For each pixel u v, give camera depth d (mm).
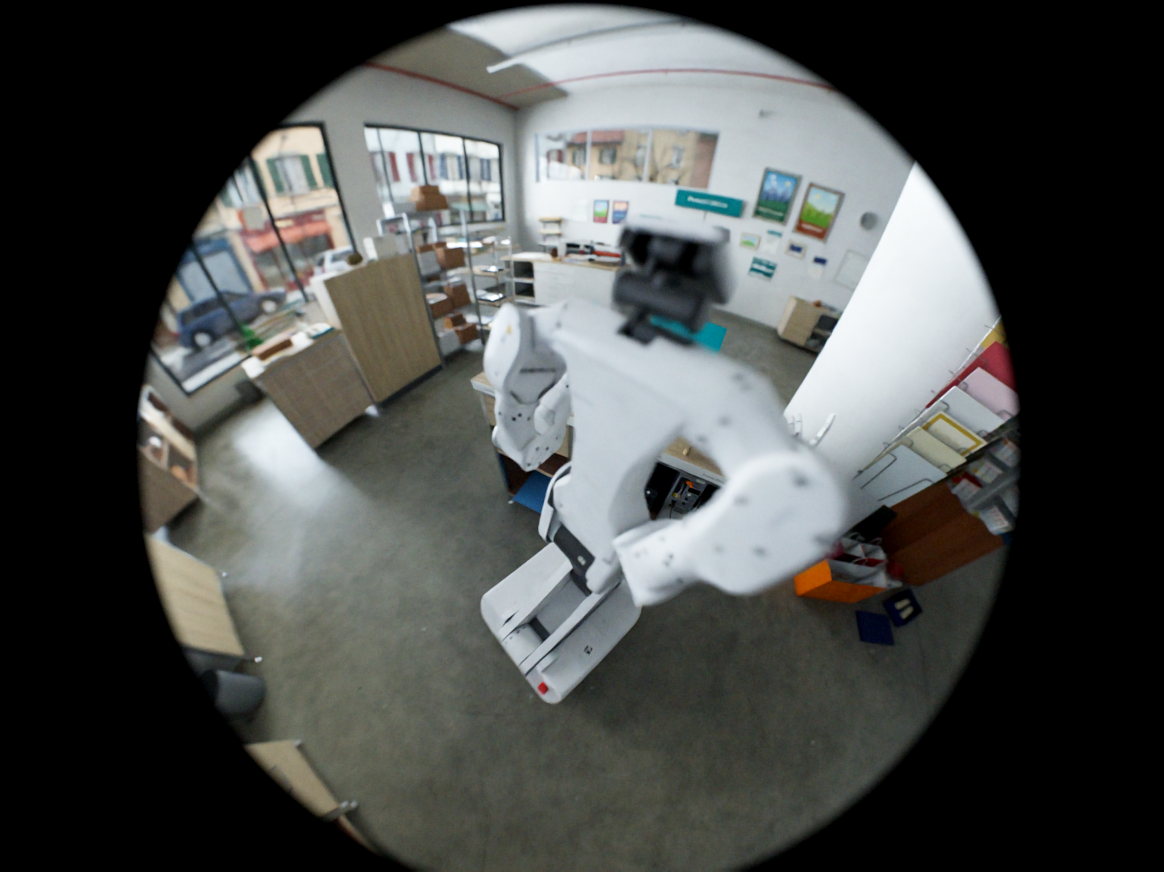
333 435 2076
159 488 1021
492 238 2566
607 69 2420
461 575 1371
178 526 1189
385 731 794
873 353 811
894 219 609
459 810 630
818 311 3665
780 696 948
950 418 564
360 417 2265
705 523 241
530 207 5358
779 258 3878
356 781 618
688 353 250
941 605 1104
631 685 1043
